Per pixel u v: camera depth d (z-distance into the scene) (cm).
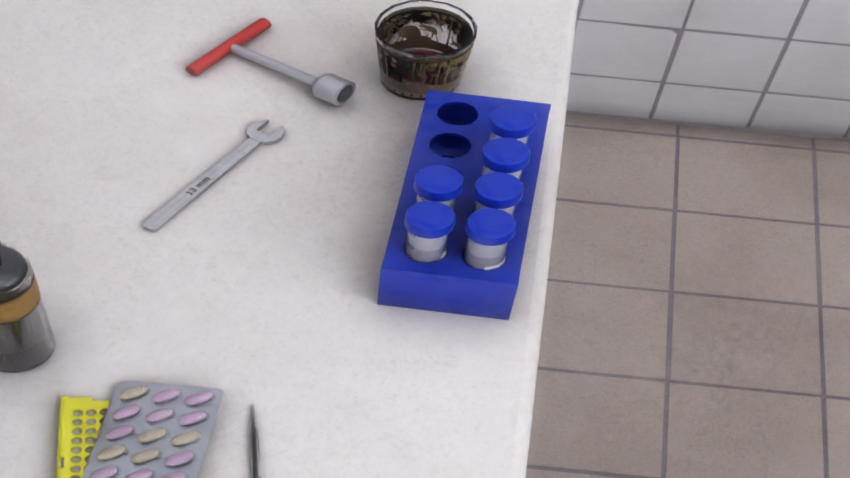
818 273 233.9
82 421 111.5
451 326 119.0
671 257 234.4
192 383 114.2
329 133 131.9
